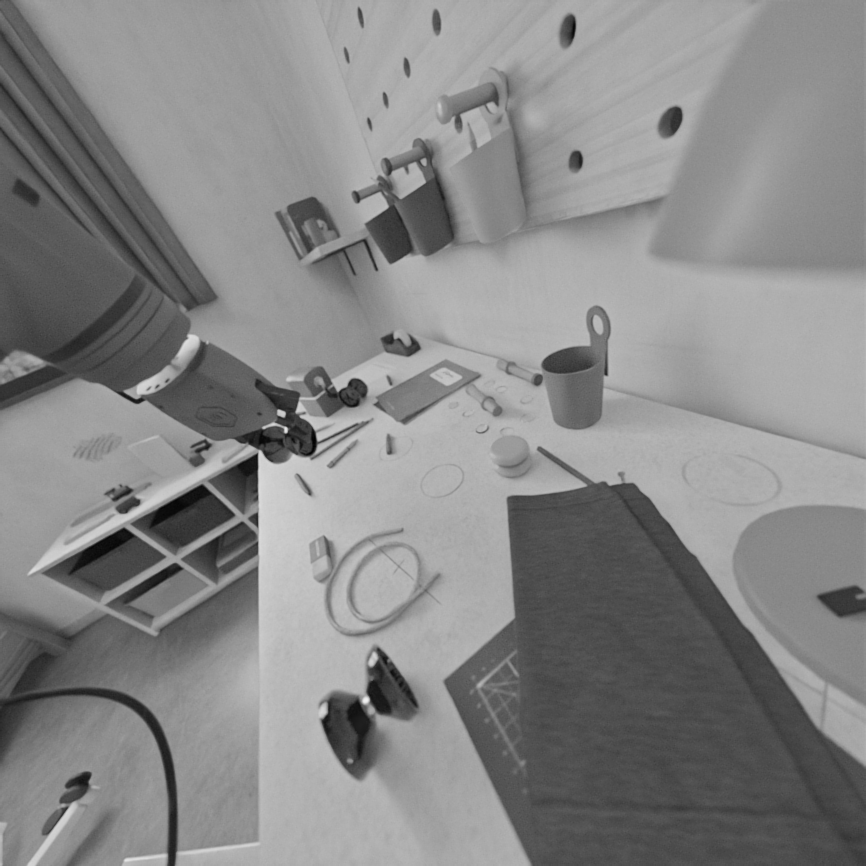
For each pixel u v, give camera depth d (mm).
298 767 242
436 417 597
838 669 182
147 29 979
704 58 224
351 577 362
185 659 1182
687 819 161
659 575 254
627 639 227
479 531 359
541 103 331
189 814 805
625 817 168
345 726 209
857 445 296
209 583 1357
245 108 1141
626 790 175
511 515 346
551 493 356
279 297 1405
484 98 349
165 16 986
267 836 218
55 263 204
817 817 150
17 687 1357
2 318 196
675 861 153
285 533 473
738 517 278
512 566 304
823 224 57
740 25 205
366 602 335
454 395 643
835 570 216
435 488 441
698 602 235
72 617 1487
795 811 153
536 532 323
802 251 60
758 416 353
